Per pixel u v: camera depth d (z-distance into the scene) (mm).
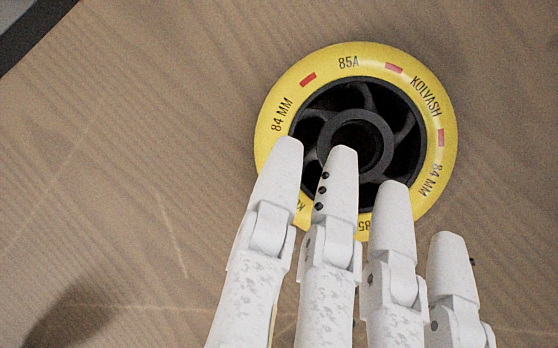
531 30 149
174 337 183
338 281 89
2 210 180
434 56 153
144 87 165
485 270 165
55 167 175
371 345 89
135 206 174
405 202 115
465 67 153
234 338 71
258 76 160
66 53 166
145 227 175
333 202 104
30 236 181
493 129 156
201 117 165
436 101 134
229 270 85
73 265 182
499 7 149
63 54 166
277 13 156
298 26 156
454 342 91
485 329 97
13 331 190
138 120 168
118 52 164
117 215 176
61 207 177
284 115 138
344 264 96
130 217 175
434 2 150
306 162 144
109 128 169
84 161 173
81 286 183
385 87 135
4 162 176
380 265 98
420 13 151
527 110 153
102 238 178
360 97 144
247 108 163
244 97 162
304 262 97
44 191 177
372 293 96
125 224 176
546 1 147
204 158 168
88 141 171
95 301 184
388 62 133
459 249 111
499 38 150
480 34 150
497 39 150
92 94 168
